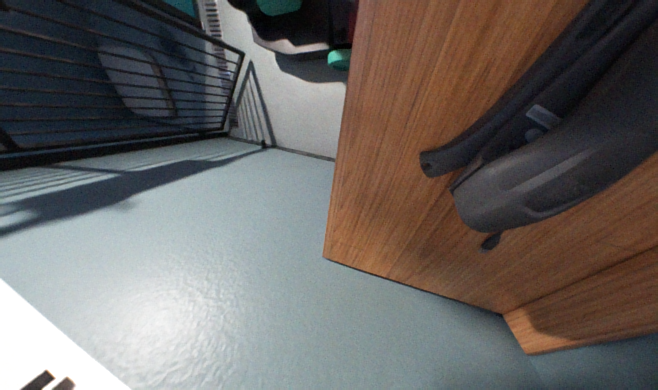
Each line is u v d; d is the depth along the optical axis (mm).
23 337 185
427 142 184
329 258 378
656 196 142
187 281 289
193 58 1049
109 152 693
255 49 912
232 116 1286
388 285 353
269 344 232
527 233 204
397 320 290
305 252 402
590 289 204
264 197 591
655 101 60
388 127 188
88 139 624
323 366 220
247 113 1170
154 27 1004
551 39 114
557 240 197
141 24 1017
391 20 136
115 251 311
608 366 179
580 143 73
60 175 503
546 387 226
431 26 131
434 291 333
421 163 195
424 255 284
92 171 557
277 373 206
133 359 190
